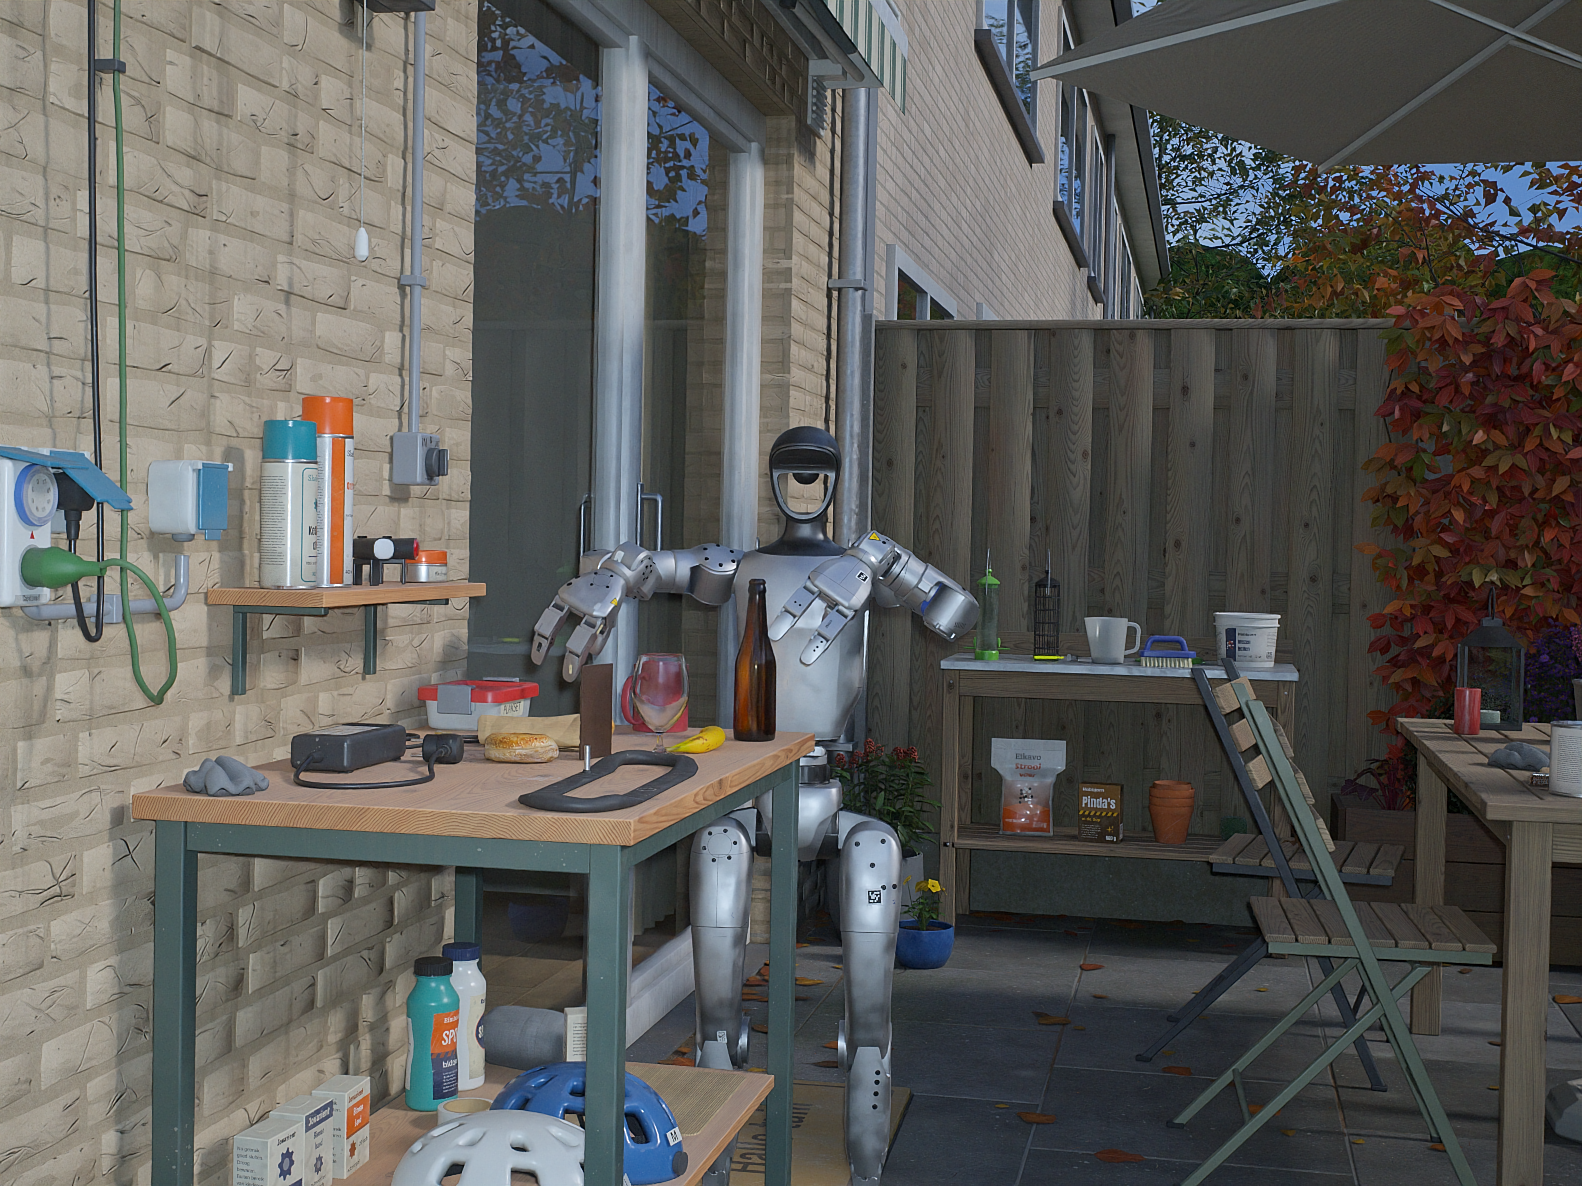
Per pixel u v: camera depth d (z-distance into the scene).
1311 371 5.869
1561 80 4.562
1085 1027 4.662
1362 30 4.213
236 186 2.355
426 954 2.995
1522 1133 3.237
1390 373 5.822
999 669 5.610
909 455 6.126
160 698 1.863
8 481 1.769
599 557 2.937
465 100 3.062
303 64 2.512
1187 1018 4.329
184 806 2.094
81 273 2.038
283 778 2.260
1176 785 5.688
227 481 2.226
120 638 2.125
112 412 2.097
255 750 2.439
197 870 2.147
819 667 3.012
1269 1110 3.460
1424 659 5.709
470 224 3.096
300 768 2.259
